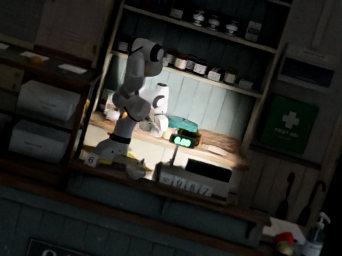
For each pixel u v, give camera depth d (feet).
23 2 15.515
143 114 14.672
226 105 17.221
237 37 16.622
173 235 10.491
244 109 17.223
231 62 17.038
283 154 17.529
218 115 17.269
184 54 16.459
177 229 10.412
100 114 16.629
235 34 16.488
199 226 10.505
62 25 15.572
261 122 17.565
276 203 17.754
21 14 15.561
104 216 10.477
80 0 15.466
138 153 16.032
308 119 17.070
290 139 17.168
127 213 10.395
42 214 10.549
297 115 17.062
